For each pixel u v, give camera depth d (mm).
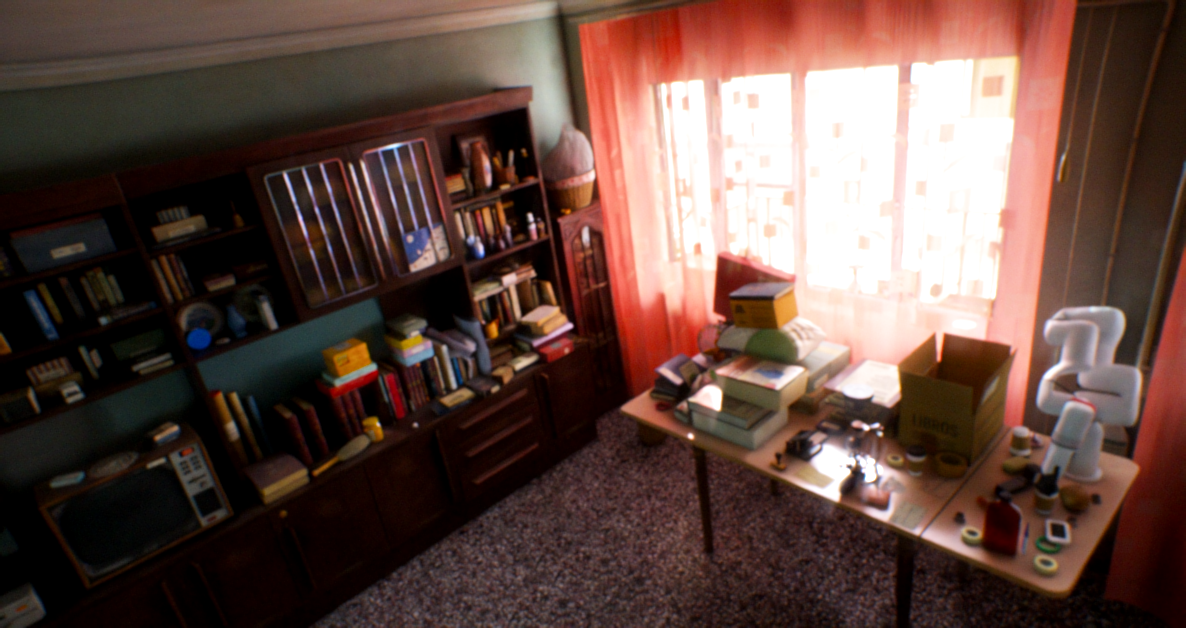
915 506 2372
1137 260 2419
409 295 3734
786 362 2905
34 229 2458
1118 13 2227
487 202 3769
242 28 2353
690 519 3578
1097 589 2847
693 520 3568
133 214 2834
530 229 3877
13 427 2521
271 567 3091
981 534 2190
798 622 2906
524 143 3810
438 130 3647
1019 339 2627
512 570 3440
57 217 2460
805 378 2833
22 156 2594
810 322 3265
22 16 1352
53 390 2702
